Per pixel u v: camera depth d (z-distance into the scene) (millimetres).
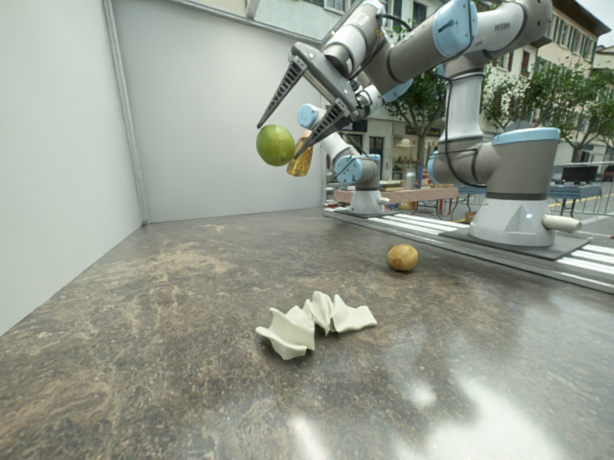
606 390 165
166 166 882
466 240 434
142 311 281
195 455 132
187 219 949
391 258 375
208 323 254
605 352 199
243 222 850
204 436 142
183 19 830
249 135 1008
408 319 252
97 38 629
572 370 182
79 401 166
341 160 658
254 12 886
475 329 233
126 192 714
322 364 194
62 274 353
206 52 880
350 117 512
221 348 215
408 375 181
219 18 881
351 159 638
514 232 395
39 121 344
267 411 156
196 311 278
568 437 136
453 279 345
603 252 368
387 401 161
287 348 197
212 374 187
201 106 903
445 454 129
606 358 193
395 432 141
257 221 863
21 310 270
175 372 190
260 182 1068
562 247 374
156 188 879
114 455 133
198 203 958
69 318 270
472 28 293
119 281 368
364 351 207
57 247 349
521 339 217
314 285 337
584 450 130
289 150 297
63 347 222
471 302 282
